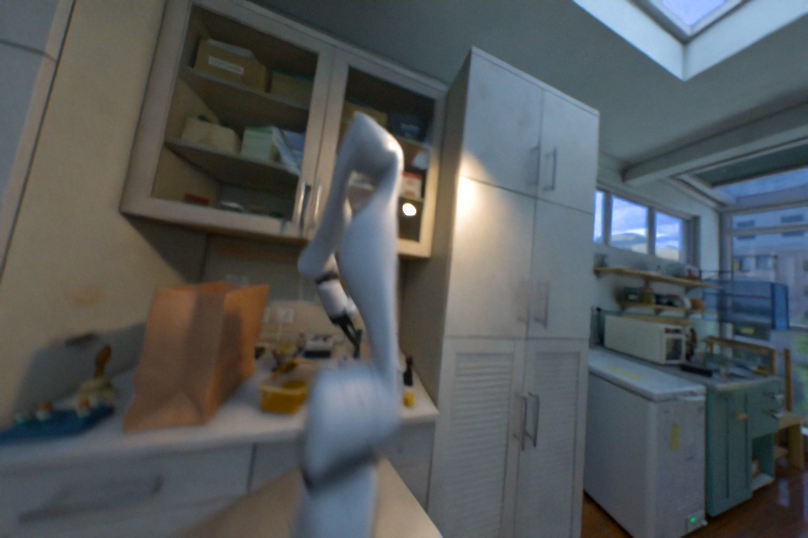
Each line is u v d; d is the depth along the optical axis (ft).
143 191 1.867
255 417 1.642
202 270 2.929
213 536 0.909
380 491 1.174
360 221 0.830
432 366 2.245
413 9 3.031
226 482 1.504
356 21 3.260
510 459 2.286
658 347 4.265
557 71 3.656
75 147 1.497
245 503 1.043
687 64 3.560
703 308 6.444
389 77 2.647
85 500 1.285
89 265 1.667
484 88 2.378
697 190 7.187
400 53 3.659
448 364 2.097
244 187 3.106
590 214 2.864
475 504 2.140
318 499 0.528
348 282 0.796
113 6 1.600
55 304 1.504
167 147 2.122
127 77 1.750
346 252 0.801
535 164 2.579
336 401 0.591
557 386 2.559
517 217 2.455
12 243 1.279
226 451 1.511
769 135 3.984
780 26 2.767
